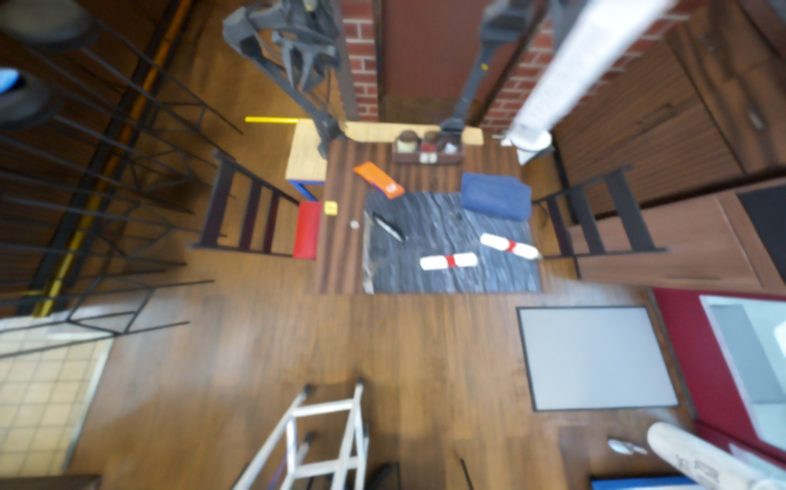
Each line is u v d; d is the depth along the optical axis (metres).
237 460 0.946
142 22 1.433
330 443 0.980
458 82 1.203
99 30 0.752
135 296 1.125
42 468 0.907
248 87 1.588
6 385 0.986
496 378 1.092
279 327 1.114
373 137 0.814
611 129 1.096
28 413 0.959
